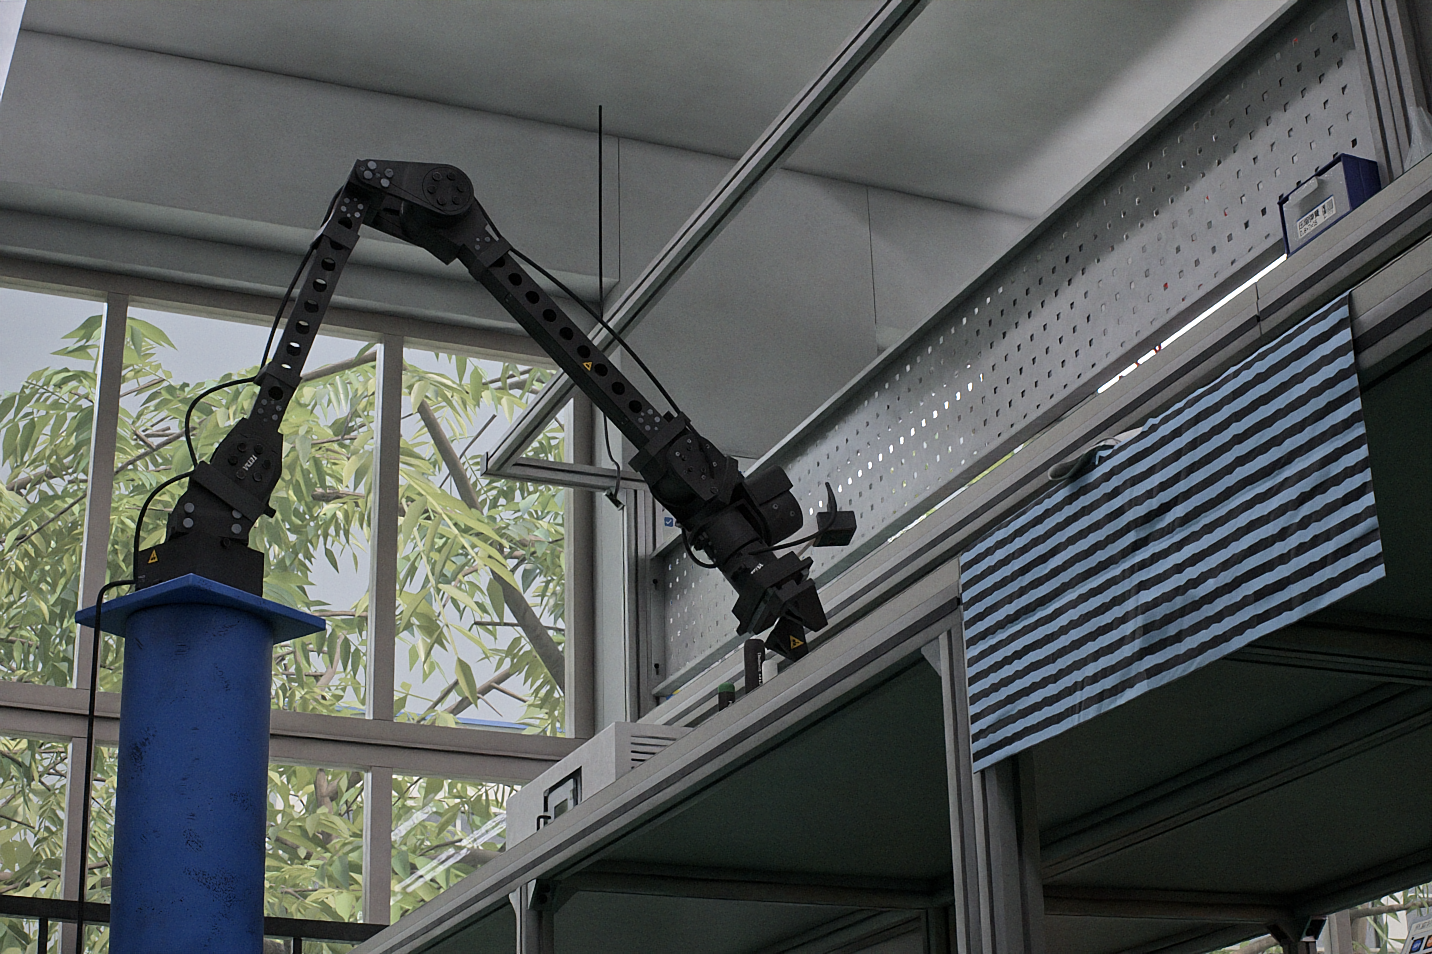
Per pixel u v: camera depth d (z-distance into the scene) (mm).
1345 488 1473
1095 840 2818
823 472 3909
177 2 5436
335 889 11160
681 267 3688
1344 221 2127
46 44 5514
